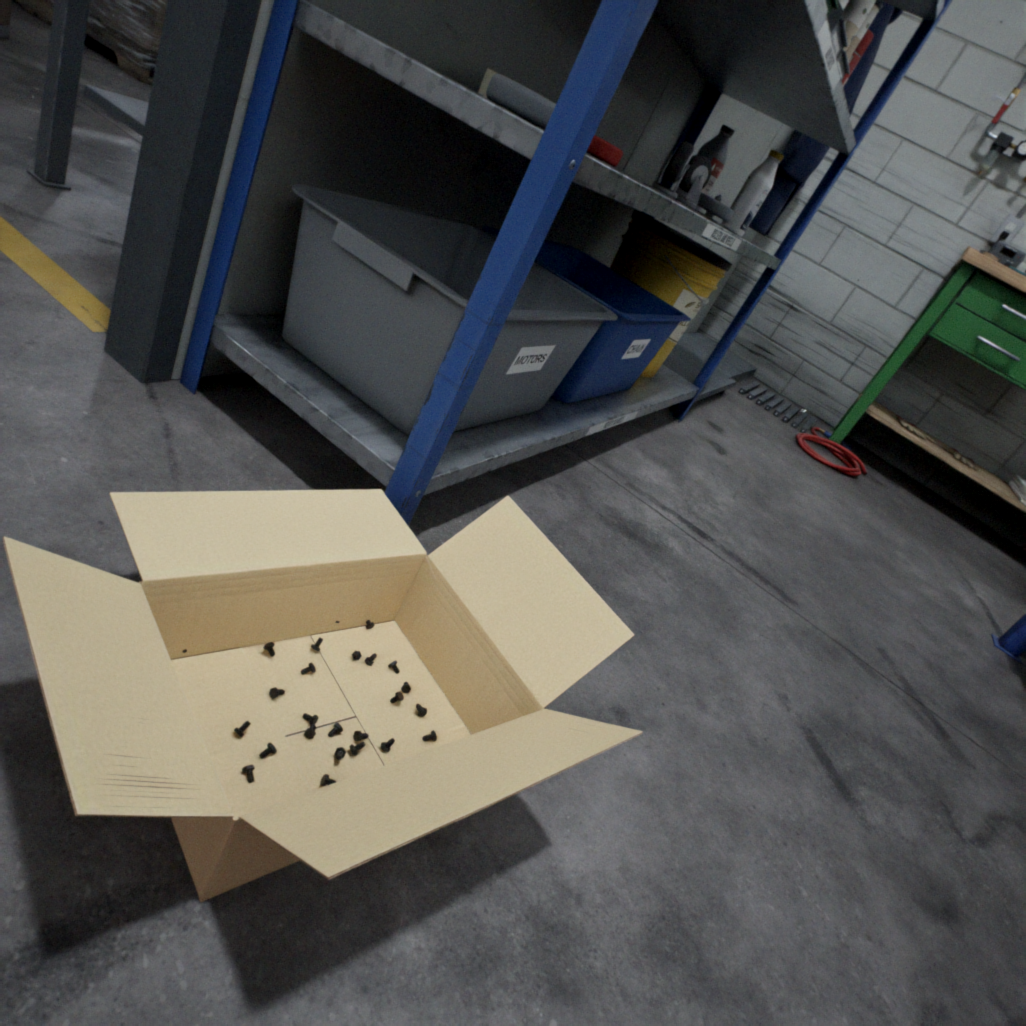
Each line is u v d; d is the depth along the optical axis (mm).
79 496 769
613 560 1223
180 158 859
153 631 532
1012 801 1170
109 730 415
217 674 660
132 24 2680
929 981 753
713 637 1162
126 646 490
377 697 727
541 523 1213
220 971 470
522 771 509
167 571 589
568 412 1381
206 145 858
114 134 1965
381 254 879
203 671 656
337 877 559
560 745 560
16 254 1145
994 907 912
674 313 1675
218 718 623
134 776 404
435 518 1070
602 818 735
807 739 1038
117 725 424
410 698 747
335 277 955
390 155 1122
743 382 3299
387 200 1182
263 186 964
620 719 881
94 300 1138
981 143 2875
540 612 720
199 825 492
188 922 485
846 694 1212
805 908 759
